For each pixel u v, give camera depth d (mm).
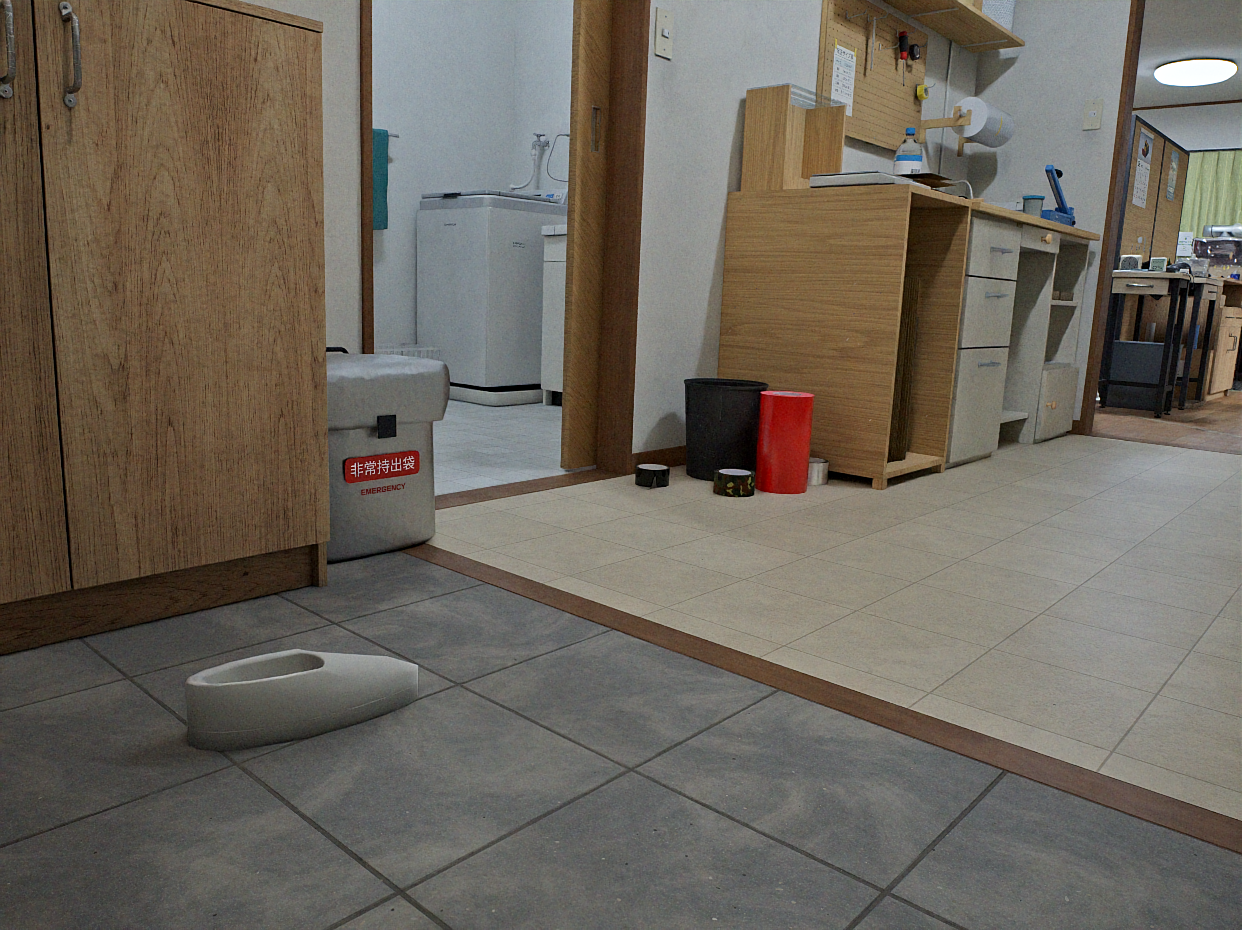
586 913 762
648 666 1278
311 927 730
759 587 1646
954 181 3775
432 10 4183
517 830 878
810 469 2561
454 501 2203
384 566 1682
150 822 861
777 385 2722
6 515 1168
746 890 800
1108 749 1080
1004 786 989
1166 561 1916
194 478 1345
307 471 1481
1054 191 3450
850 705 1177
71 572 1241
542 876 809
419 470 1787
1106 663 1346
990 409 3064
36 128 1126
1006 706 1189
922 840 884
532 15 4458
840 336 2565
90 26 1152
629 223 2488
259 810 890
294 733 1027
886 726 1122
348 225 1851
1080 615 1556
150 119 1223
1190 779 1014
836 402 2598
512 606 1498
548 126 4471
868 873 829
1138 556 1948
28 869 783
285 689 1017
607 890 793
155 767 959
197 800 902
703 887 802
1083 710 1184
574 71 2425
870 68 3226
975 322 2853
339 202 1828
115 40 1176
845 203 2509
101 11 1158
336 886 782
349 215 1849
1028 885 818
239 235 1339
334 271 1844
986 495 2523
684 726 1104
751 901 785
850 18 3079
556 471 2625
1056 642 1425
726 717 1133
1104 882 825
